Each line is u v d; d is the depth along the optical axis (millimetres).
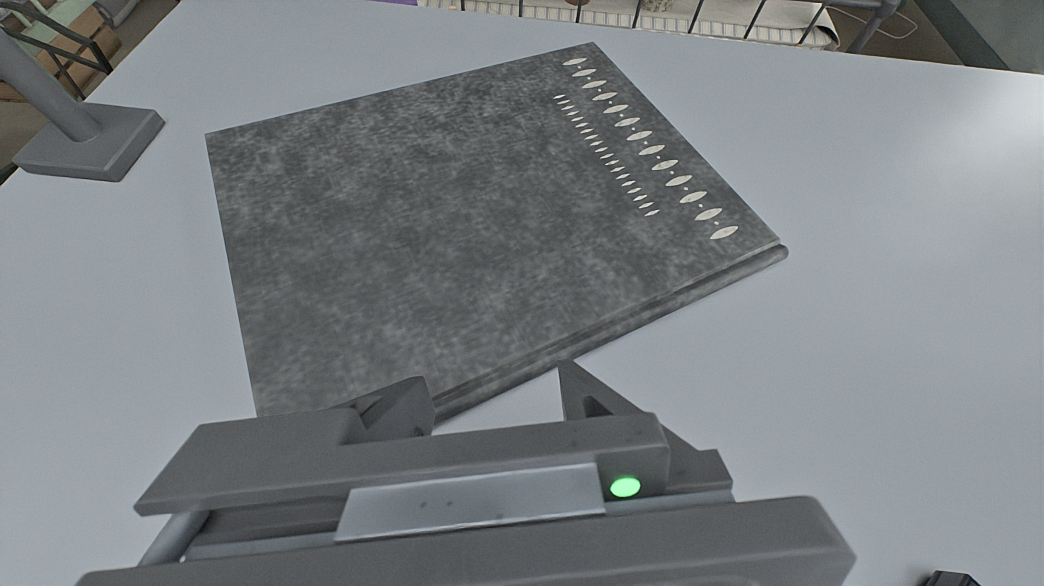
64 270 234
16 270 232
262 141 272
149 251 244
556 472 65
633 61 369
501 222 251
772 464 206
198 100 310
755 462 206
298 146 272
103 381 206
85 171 259
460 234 245
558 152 284
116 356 212
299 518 72
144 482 185
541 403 214
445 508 62
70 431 194
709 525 53
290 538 66
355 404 104
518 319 220
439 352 208
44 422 195
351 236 240
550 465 66
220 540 72
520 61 333
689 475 86
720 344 236
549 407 213
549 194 265
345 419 77
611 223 256
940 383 233
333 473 67
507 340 214
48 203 256
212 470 70
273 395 193
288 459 70
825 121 343
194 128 295
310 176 260
